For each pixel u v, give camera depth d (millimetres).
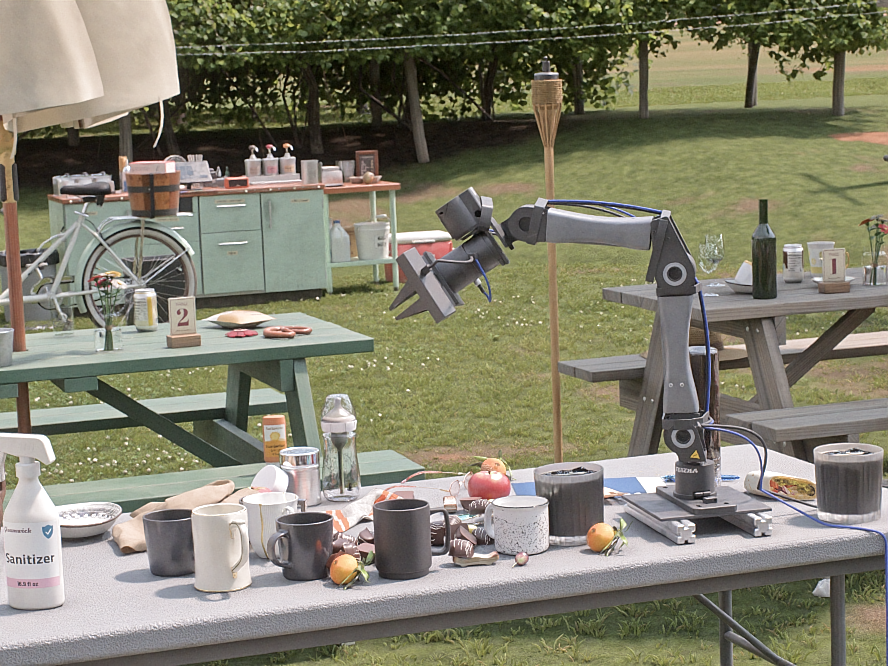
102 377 10324
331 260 13650
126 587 3099
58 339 5913
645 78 18265
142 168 11483
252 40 16813
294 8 17437
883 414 5838
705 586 3226
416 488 3740
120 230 11491
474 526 3339
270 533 3222
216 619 2924
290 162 13638
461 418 8769
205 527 3036
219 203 13095
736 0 17741
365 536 3227
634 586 3148
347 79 19382
